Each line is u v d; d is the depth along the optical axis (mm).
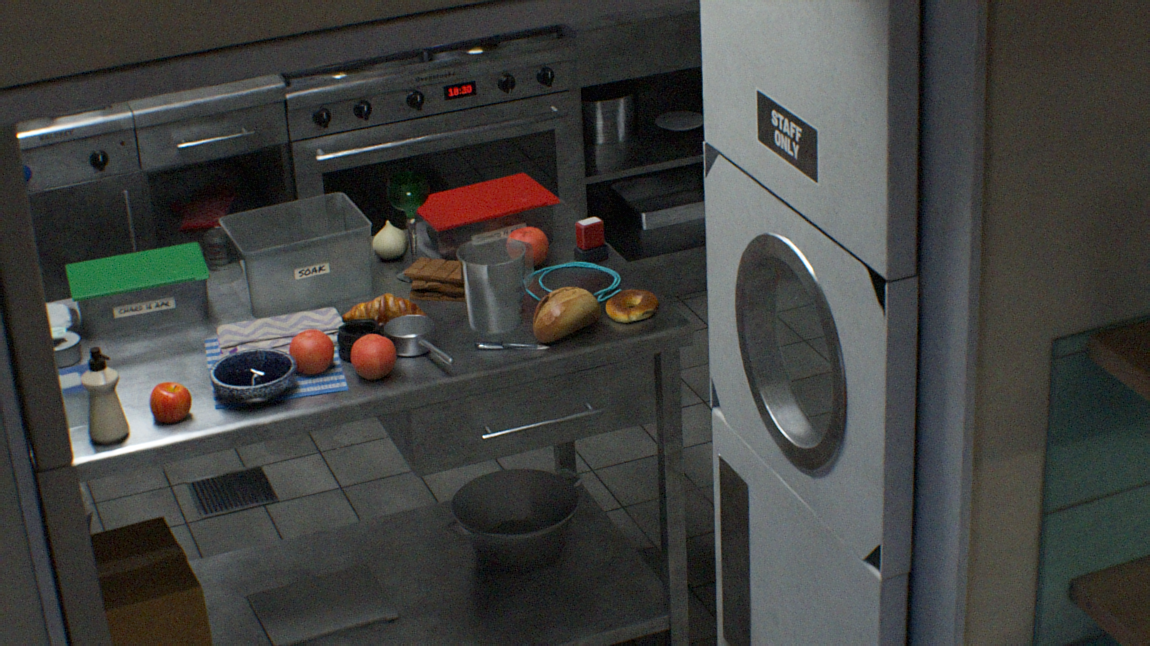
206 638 4077
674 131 6112
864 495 2404
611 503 5117
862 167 2237
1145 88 2169
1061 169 2169
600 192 6442
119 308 4001
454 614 4295
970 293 2173
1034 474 2326
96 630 2047
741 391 2692
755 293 2611
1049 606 2405
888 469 2343
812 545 2576
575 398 3934
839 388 2400
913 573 2433
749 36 2439
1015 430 2289
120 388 3833
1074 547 2382
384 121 5484
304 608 4323
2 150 1820
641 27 5636
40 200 5219
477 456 3904
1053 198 2180
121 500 5238
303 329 3992
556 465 4778
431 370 3837
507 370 3845
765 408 2618
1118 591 2369
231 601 4374
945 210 2183
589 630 4220
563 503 4517
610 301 4004
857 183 2257
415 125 5516
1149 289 2282
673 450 4081
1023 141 2136
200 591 4032
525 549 4372
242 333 3991
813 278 2406
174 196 5862
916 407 2341
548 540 4382
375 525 4628
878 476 2358
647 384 3982
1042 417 2296
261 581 4440
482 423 3880
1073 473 2335
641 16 5666
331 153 5402
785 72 2368
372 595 4357
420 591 4379
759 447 2673
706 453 5314
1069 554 2384
